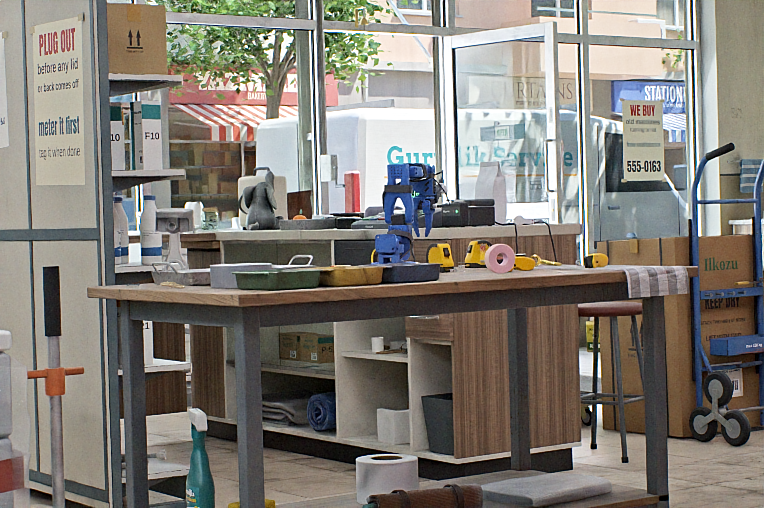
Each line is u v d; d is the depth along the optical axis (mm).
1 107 5951
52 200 5623
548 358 6146
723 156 12298
